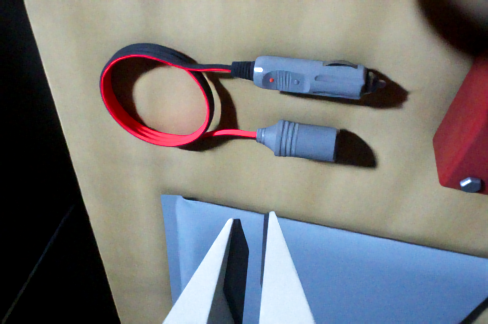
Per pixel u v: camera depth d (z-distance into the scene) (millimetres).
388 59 257
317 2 240
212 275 111
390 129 293
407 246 365
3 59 1489
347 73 250
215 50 274
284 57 260
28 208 2142
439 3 229
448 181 257
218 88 294
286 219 372
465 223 345
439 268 370
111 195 404
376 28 245
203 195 380
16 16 1355
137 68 295
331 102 286
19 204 2131
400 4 233
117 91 312
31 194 2049
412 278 385
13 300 1497
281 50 265
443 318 424
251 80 267
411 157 307
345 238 369
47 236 2307
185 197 386
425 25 239
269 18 252
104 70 284
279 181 349
